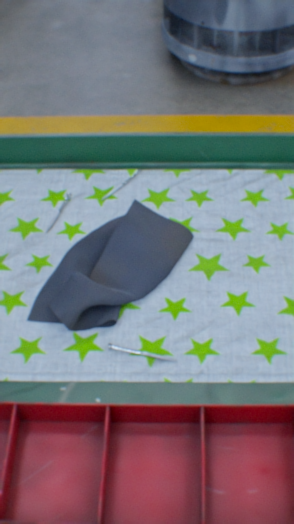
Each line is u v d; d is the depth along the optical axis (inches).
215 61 109.64
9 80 117.10
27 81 116.69
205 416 32.99
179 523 30.10
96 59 120.56
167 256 39.40
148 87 114.38
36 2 135.46
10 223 42.84
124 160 46.17
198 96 112.33
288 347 36.23
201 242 41.35
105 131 106.83
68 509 30.65
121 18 129.98
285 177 45.00
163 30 115.37
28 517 30.43
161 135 44.91
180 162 46.12
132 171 45.65
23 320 37.85
